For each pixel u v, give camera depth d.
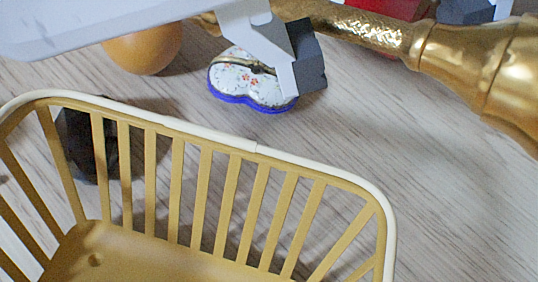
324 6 0.148
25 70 0.280
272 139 0.276
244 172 0.259
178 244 0.214
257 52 0.131
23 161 0.242
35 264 0.211
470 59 0.124
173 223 0.204
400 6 0.294
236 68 0.275
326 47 0.336
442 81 0.135
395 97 0.315
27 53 0.107
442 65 0.131
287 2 0.153
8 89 0.269
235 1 0.108
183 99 0.285
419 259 0.242
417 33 0.133
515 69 0.115
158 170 0.251
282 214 0.183
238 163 0.170
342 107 0.301
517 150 0.301
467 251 0.249
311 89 0.148
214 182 0.252
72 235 0.212
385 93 0.316
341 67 0.325
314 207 0.177
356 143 0.284
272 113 0.274
